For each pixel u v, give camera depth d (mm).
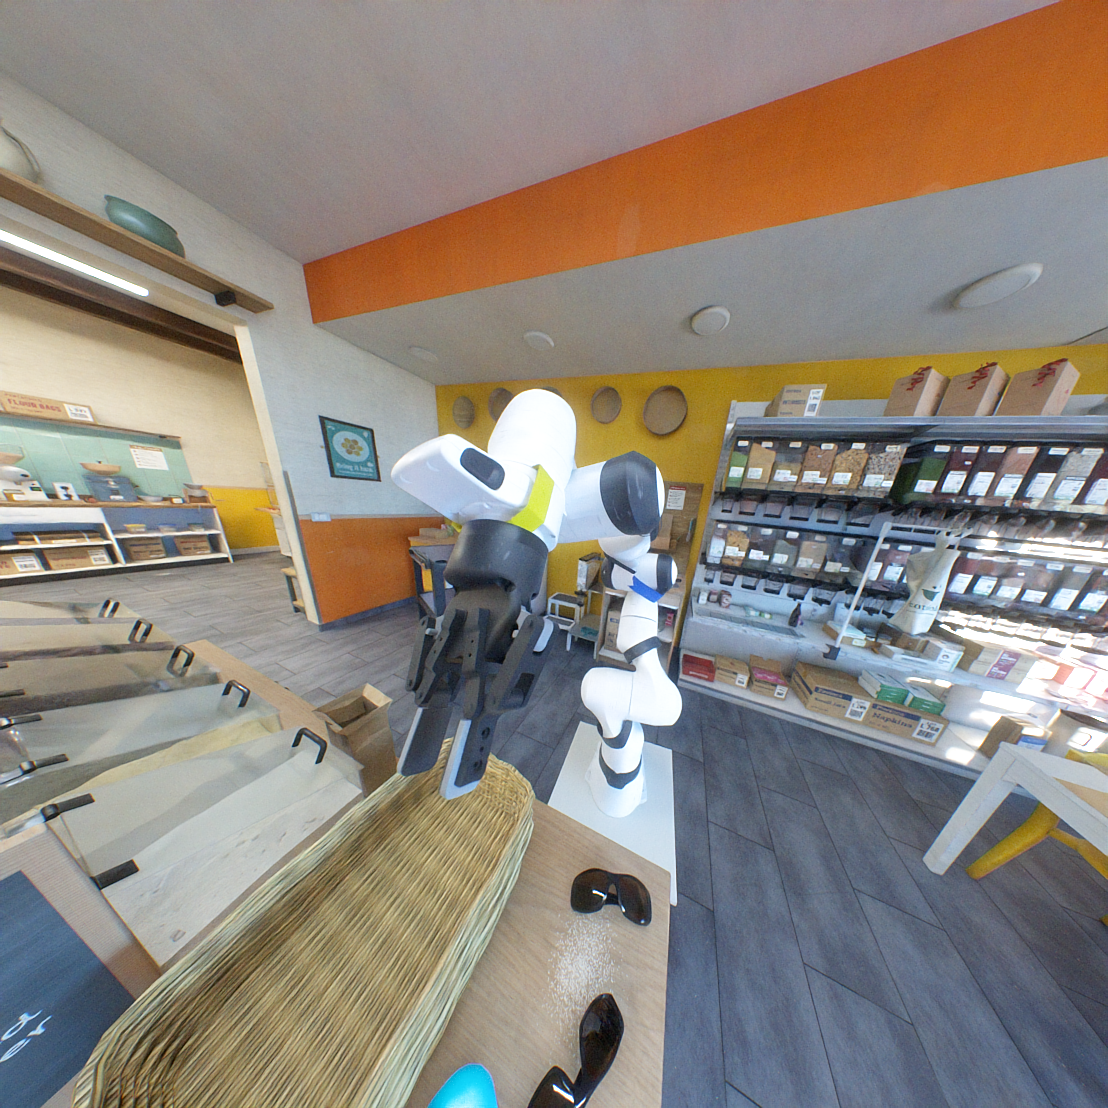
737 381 1917
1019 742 1500
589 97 938
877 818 1293
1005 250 968
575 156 1103
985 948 915
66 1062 232
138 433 3179
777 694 1909
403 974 292
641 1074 287
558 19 792
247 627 2269
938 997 807
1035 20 705
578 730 852
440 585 1455
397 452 2647
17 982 206
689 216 1049
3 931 198
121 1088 203
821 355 1675
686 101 923
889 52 787
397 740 1424
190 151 1235
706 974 804
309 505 2103
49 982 218
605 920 390
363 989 281
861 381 1688
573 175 1155
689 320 1493
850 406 1688
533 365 2205
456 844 403
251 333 1696
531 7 777
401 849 391
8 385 2549
